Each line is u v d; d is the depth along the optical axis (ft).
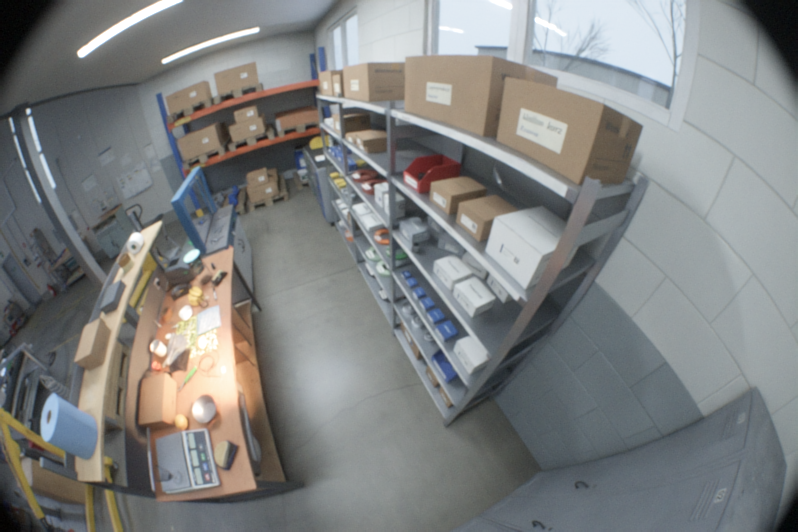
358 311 8.710
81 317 7.653
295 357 7.442
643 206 1.897
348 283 9.609
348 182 7.258
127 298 3.004
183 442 2.758
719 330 1.198
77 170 6.549
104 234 9.914
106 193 9.232
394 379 7.041
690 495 0.608
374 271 7.603
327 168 9.658
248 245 10.223
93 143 6.537
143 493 1.853
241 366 6.352
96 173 7.914
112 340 2.359
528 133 1.693
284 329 8.142
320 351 7.623
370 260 7.940
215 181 14.267
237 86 8.588
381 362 7.412
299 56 11.040
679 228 1.538
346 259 10.550
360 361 7.425
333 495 4.767
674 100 1.020
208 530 3.402
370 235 6.875
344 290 9.366
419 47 4.028
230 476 2.763
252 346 6.831
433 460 5.452
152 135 9.414
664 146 1.361
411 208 5.622
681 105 0.964
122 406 5.149
